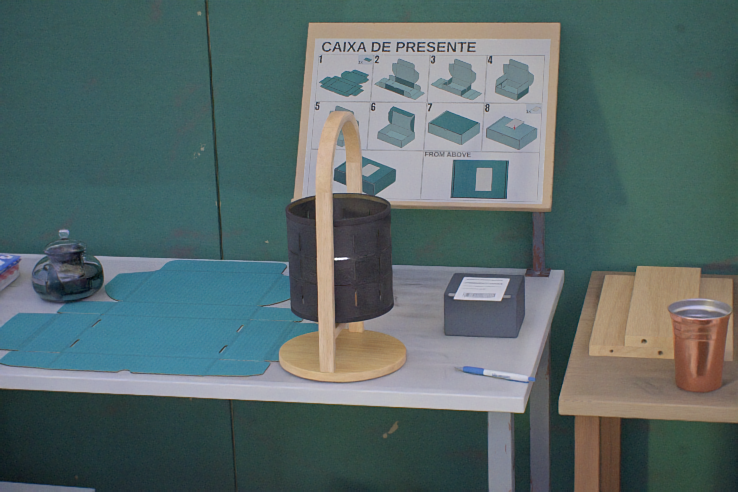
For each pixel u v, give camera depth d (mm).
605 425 3047
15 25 3152
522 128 2859
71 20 3126
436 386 2503
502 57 2896
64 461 3404
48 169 3224
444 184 2863
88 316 2863
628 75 2943
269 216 3158
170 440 3340
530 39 2894
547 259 3071
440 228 3096
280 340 2714
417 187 2871
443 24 2932
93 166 3203
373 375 2535
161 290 2989
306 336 2679
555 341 3114
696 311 2483
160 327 2795
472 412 3189
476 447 3209
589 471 2485
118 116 3162
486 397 2461
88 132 3184
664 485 3152
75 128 3188
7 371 2626
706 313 2480
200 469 3345
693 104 2935
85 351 2694
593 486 2491
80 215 3238
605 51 2939
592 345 2601
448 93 2900
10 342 2748
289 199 3140
